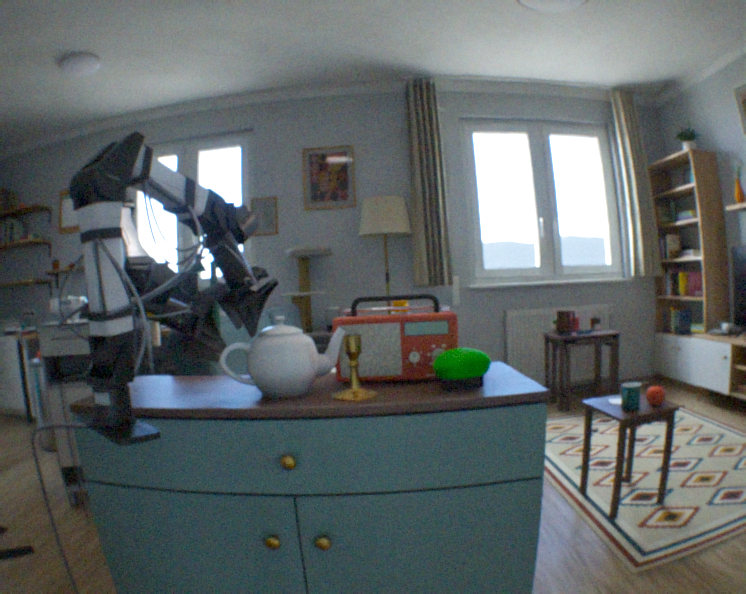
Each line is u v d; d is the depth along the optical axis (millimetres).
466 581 821
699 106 3062
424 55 3211
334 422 812
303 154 3743
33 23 1889
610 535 1487
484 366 888
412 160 3672
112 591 1225
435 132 3536
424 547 819
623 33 2591
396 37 2918
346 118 3759
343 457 814
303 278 3635
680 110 3361
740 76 2420
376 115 3757
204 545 820
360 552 819
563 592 1208
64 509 1796
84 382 1903
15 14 1720
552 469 2242
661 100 3607
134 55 2677
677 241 3559
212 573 822
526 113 3752
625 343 3806
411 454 813
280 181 3775
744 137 2549
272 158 3769
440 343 980
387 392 907
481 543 818
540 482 815
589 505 1772
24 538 1434
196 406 833
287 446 813
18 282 3502
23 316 3812
